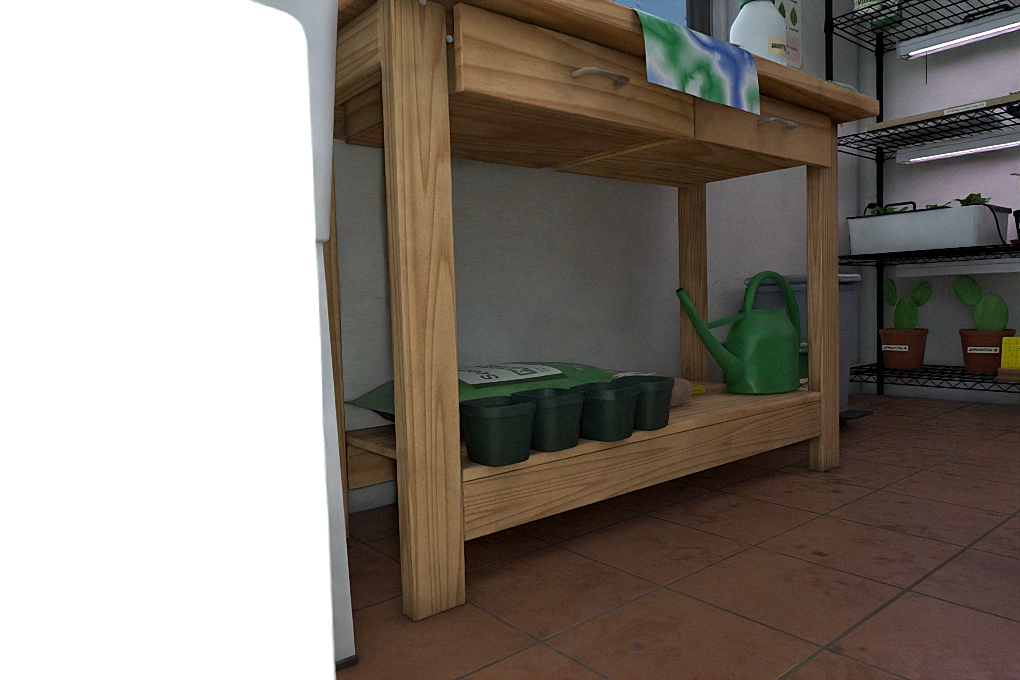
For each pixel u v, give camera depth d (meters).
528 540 1.259
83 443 0.120
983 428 2.141
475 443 1.022
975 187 2.613
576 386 1.213
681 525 1.317
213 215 0.138
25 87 0.113
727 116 1.345
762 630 0.896
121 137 0.125
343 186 1.444
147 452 0.129
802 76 1.404
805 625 0.906
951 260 2.690
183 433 0.134
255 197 0.145
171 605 0.132
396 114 0.914
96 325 0.122
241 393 0.143
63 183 0.117
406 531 0.953
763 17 1.436
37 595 0.115
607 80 1.128
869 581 1.037
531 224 1.776
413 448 0.940
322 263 0.806
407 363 0.931
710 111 1.309
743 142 1.382
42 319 0.115
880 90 2.819
